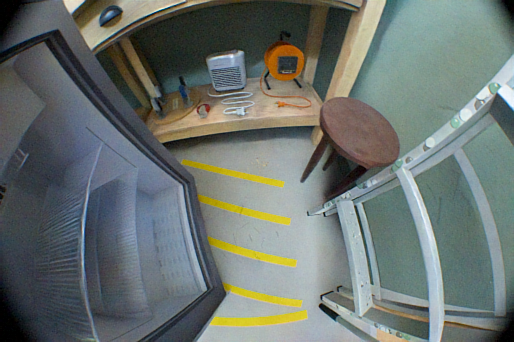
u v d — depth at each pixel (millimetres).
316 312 408
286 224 619
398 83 290
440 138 126
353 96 539
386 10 198
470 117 69
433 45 129
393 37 233
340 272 492
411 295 215
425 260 125
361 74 446
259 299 454
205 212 650
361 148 291
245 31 584
